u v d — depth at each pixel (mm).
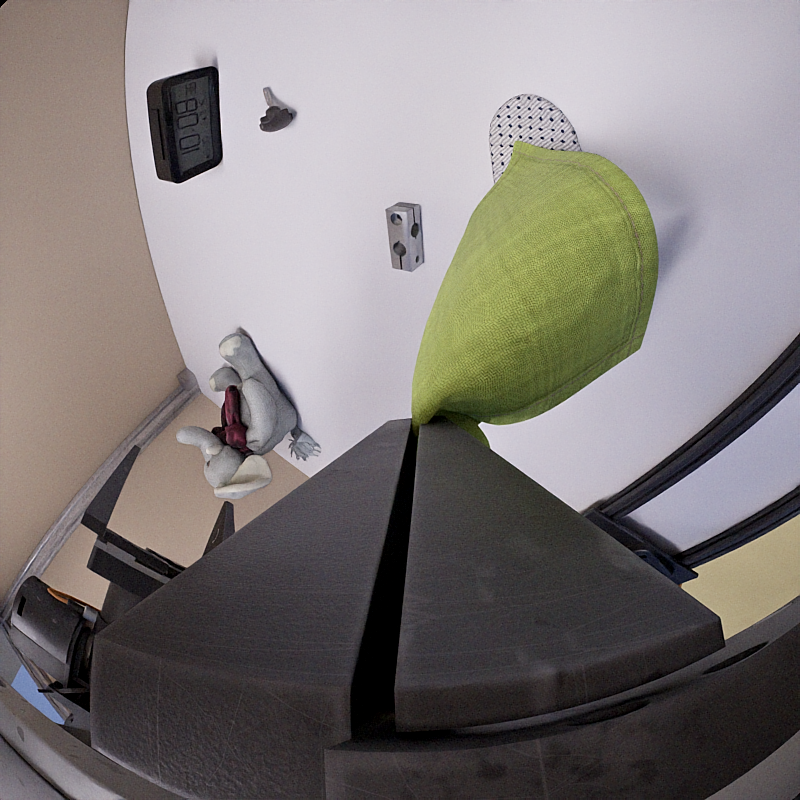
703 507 326
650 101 148
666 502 354
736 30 68
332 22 195
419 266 338
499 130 214
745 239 167
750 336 203
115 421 745
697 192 170
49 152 285
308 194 341
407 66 208
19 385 443
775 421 222
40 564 567
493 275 107
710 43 90
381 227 329
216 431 645
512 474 51
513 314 100
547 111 188
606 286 102
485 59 181
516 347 99
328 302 438
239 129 317
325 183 323
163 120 257
